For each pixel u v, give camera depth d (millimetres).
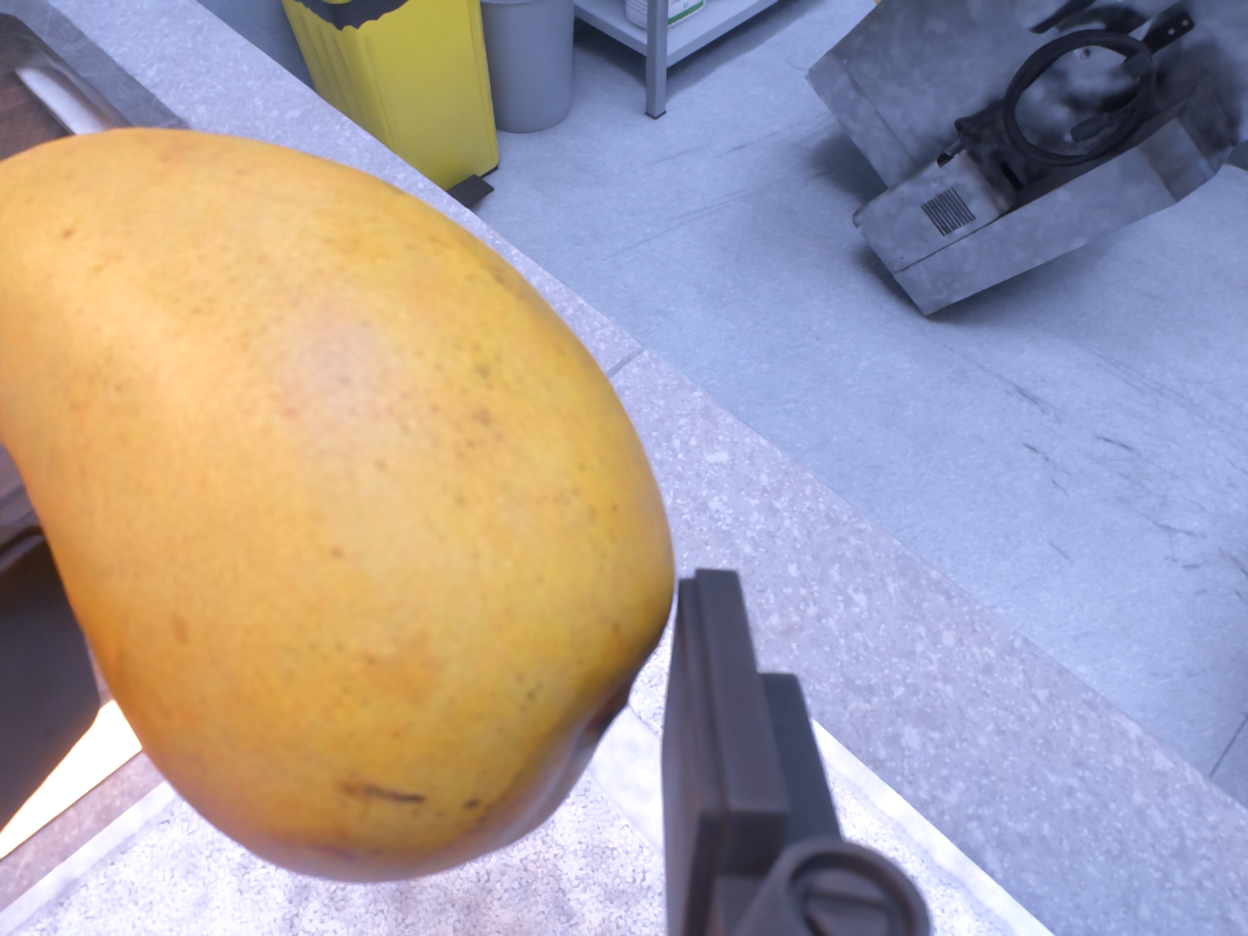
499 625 79
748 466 337
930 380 1487
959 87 1355
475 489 80
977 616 301
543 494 83
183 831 263
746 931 59
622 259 1664
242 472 77
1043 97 1281
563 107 1881
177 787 87
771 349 1532
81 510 83
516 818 87
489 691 79
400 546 77
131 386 82
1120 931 248
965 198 1344
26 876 261
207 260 86
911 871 253
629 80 1985
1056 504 1347
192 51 503
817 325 1561
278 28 1587
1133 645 1219
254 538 76
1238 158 1795
